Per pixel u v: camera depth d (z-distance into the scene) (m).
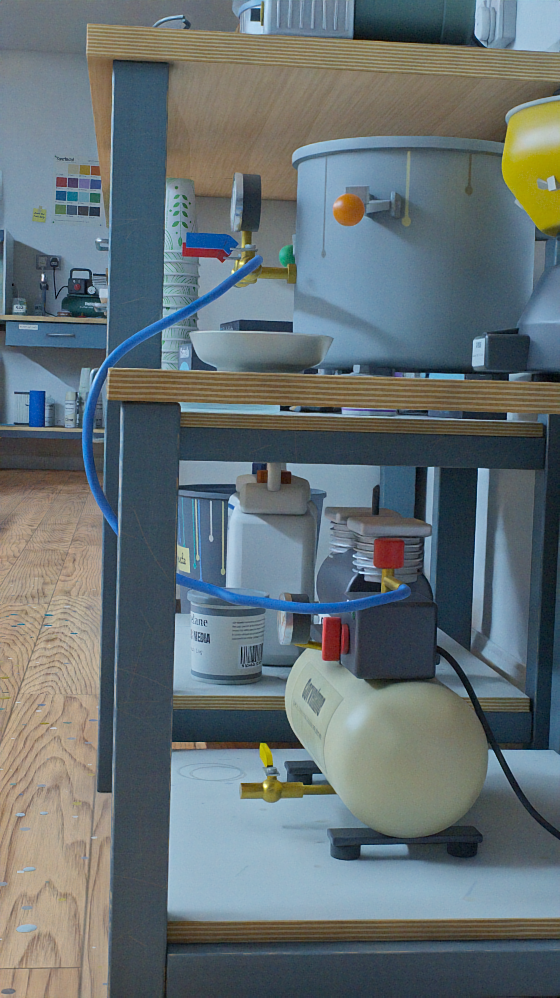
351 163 1.341
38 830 1.562
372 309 1.339
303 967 1.117
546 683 1.767
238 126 2.043
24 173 8.242
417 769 1.249
